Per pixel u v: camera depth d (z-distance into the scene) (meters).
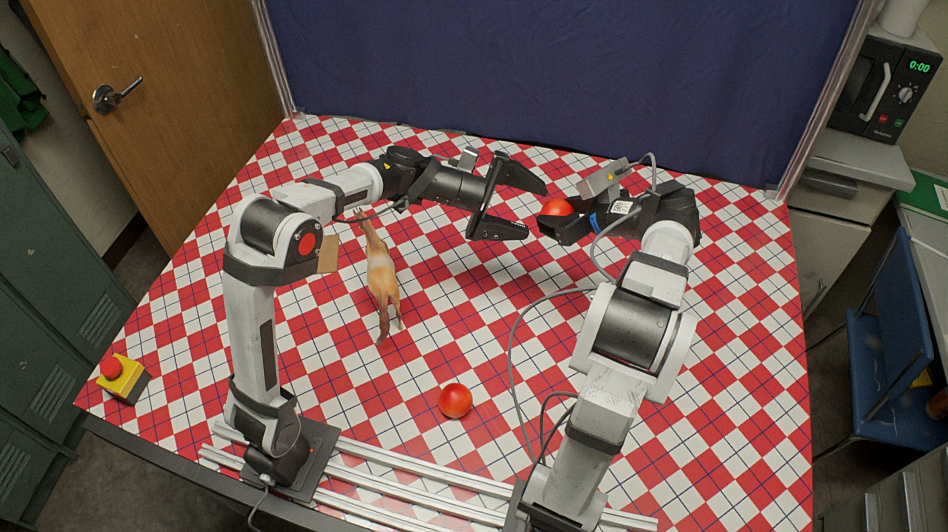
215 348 0.948
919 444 1.103
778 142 1.062
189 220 1.741
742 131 1.082
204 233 1.138
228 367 0.922
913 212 1.229
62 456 1.591
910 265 1.030
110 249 2.150
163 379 0.907
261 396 0.636
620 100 1.118
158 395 0.886
